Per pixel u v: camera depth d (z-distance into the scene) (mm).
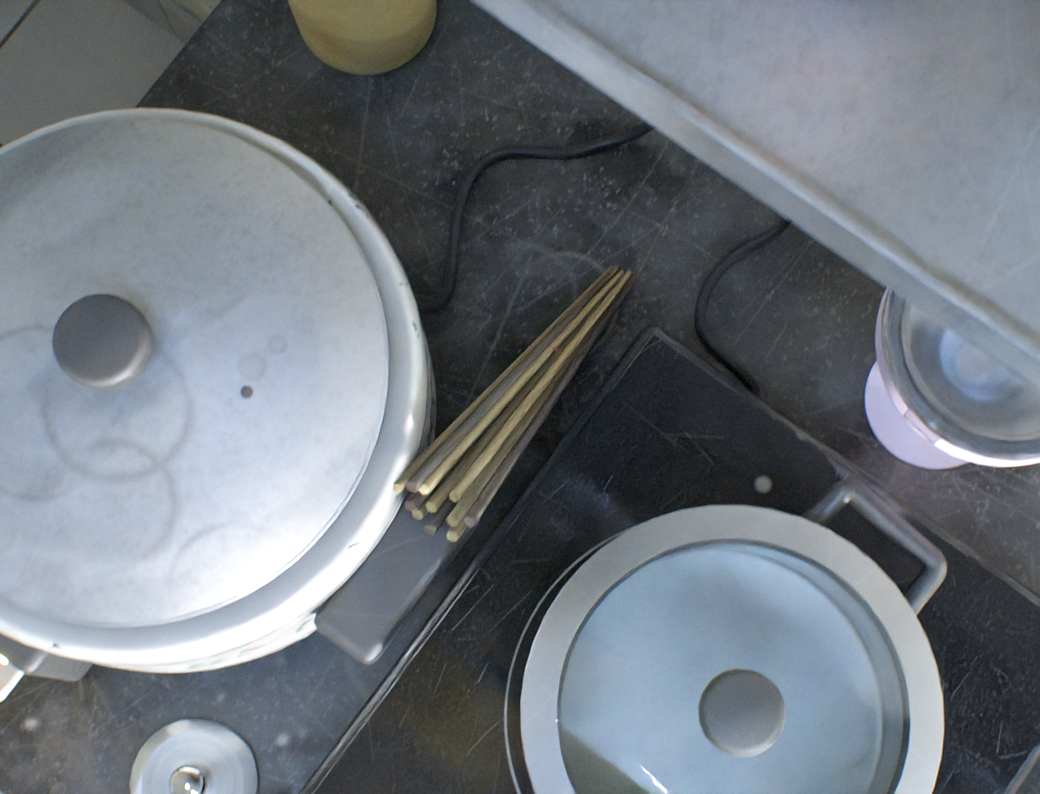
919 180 579
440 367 1048
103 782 1008
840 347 1050
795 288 1056
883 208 577
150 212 844
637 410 977
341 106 1075
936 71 585
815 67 585
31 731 1013
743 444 974
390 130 1072
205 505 823
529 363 955
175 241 839
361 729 948
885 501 969
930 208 577
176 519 822
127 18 1928
